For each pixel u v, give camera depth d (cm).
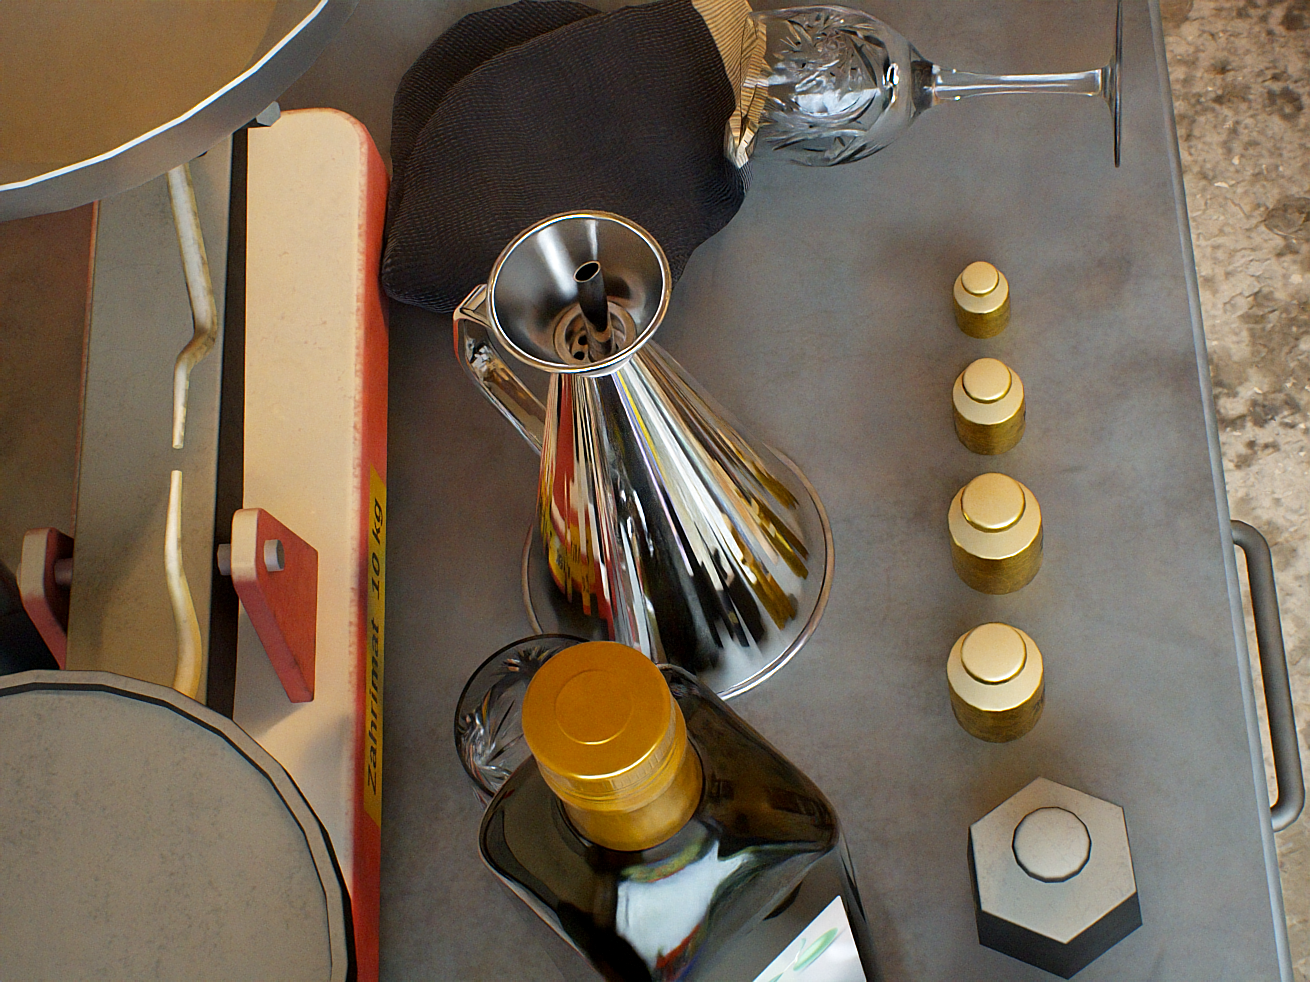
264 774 66.4
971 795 82.8
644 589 80.6
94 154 75.2
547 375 91.5
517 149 92.7
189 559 77.6
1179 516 85.8
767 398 89.8
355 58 98.6
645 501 77.2
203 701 75.6
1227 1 194.3
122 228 83.1
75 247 96.8
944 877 81.8
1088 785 82.3
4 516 92.3
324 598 83.5
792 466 88.2
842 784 83.5
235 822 66.1
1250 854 80.7
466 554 89.0
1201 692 83.1
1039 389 88.5
